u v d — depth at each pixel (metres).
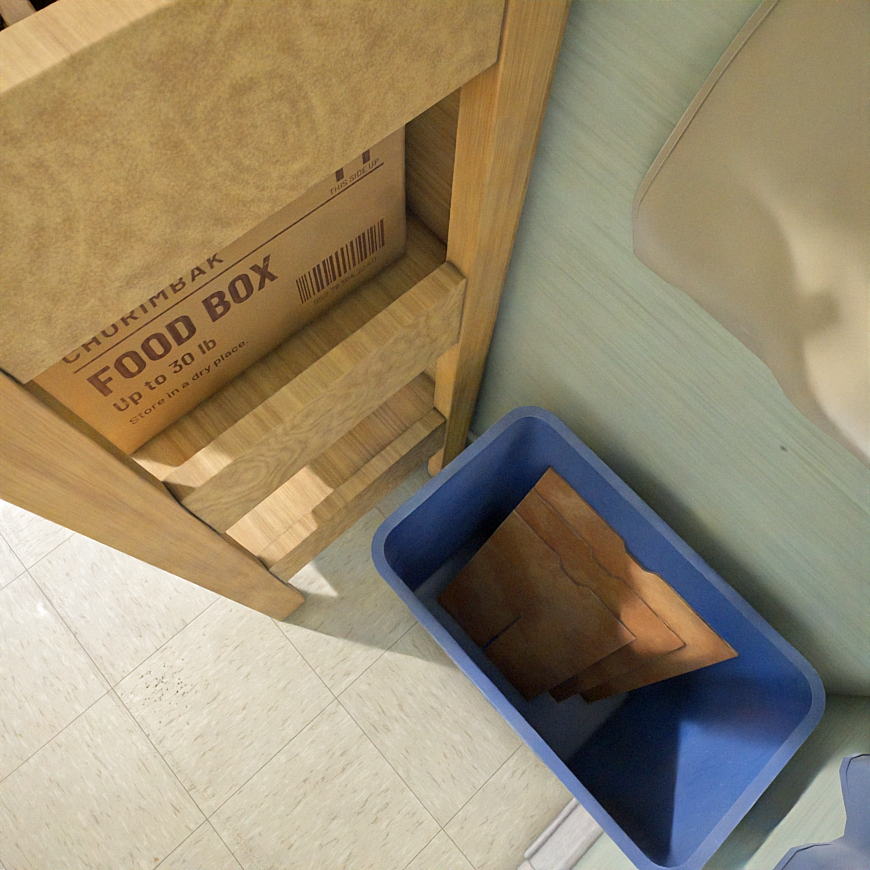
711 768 0.837
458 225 0.664
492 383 1.116
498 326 0.959
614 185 0.596
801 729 0.764
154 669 1.336
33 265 0.323
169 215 0.360
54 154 0.289
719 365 0.646
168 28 0.284
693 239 0.486
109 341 0.577
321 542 1.134
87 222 0.327
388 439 1.199
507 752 1.311
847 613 0.755
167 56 0.293
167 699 1.319
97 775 1.270
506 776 1.297
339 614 1.385
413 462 1.180
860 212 0.403
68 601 1.372
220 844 1.240
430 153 0.733
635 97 0.517
